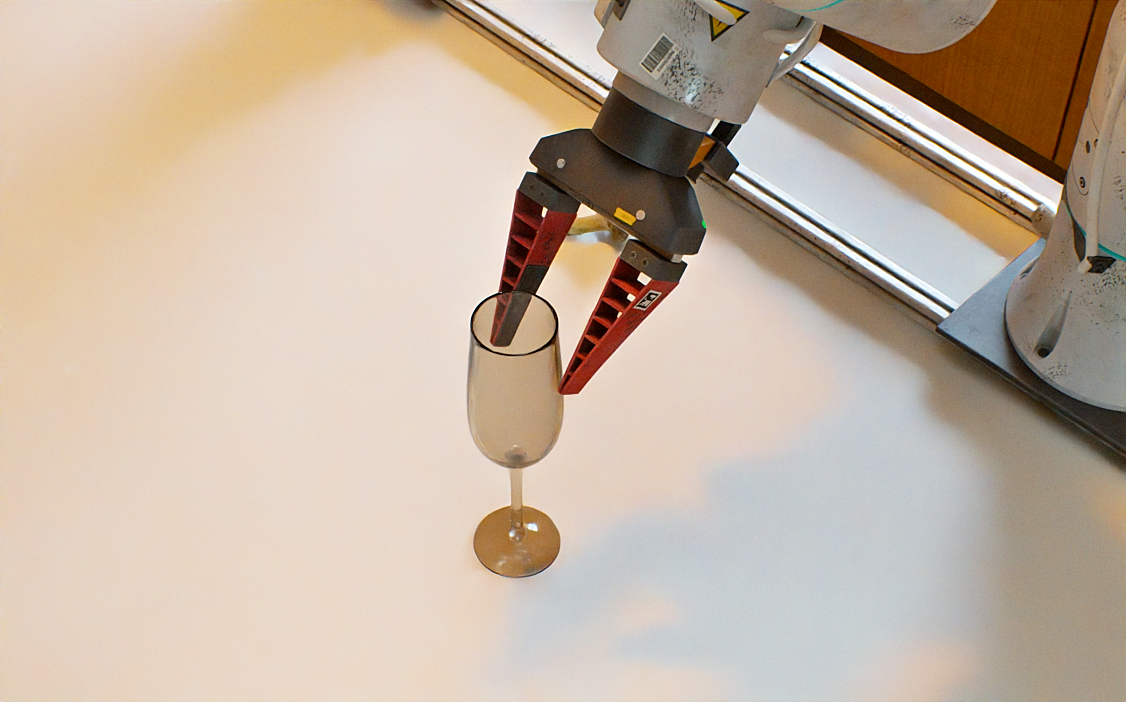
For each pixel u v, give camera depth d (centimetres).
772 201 152.2
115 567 131.7
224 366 143.3
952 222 153.9
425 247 151.4
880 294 148.1
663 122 114.2
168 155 157.7
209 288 148.3
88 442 138.6
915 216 154.3
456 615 129.5
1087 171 129.9
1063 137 267.1
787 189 156.1
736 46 111.4
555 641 128.3
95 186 155.3
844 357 144.6
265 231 152.3
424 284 148.9
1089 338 136.6
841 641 128.6
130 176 156.1
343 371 143.1
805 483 137.0
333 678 126.3
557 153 118.6
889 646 128.4
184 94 162.4
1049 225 144.7
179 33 167.4
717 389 142.5
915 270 150.5
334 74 164.3
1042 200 152.6
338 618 129.3
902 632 129.1
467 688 125.9
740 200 154.2
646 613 129.8
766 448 139.0
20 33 167.0
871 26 104.9
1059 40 258.6
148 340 144.9
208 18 168.7
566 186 118.3
